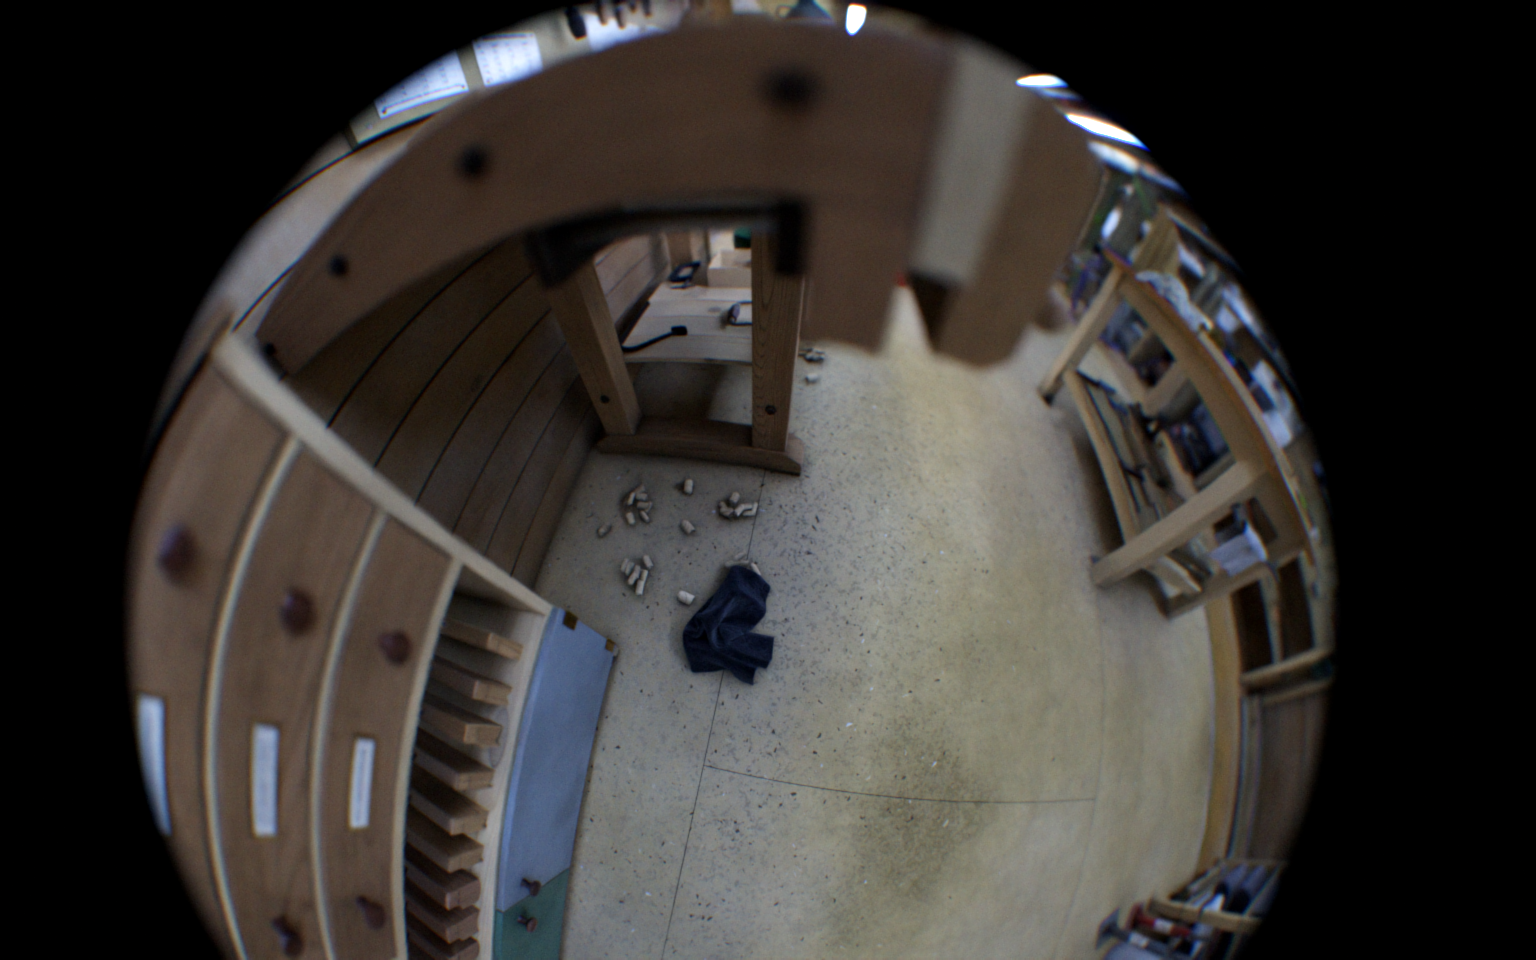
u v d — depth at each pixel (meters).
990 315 0.126
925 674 0.794
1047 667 0.771
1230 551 0.296
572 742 0.629
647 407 1.076
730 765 0.761
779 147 0.068
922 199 0.075
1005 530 0.895
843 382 1.080
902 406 1.043
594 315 0.573
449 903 0.319
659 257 0.990
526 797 0.478
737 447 0.904
